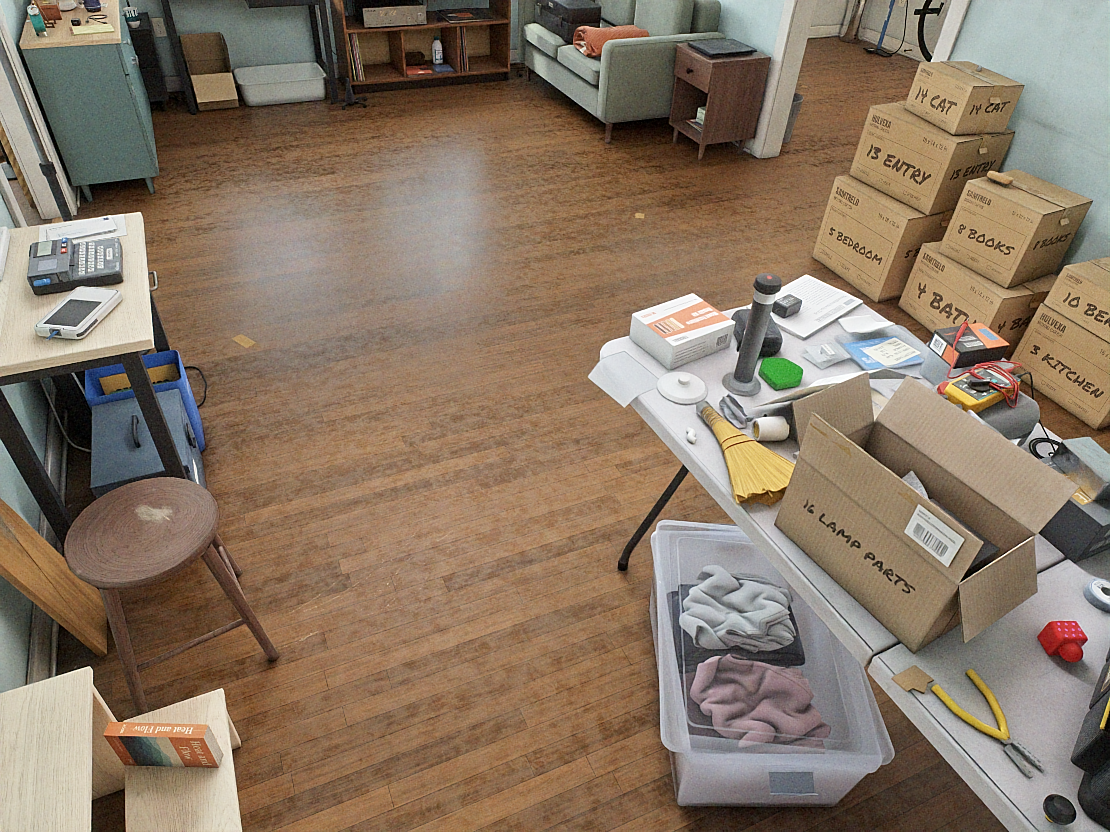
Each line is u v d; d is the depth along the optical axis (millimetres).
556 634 2040
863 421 1330
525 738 1817
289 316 3155
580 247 3721
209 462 2484
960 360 1617
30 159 3539
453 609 2087
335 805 1682
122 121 3700
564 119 5096
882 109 3268
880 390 1701
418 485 2443
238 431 2604
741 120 4543
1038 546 1365
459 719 1846
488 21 5350
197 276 3368
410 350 3006
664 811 1701
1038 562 1336
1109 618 1250
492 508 2379
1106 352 2695
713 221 4001
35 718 1376
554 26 5065
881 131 3281
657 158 4637
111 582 1573
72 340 1722
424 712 1856
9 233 2066
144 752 1488
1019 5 3063
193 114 4875
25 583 1708
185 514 1720
